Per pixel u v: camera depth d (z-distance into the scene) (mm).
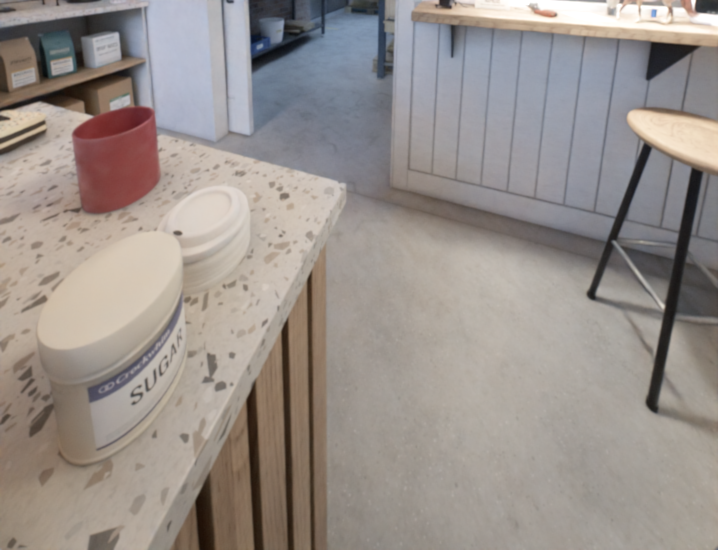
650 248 1235
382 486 680
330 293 1067
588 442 748
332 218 372
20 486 174
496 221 1376
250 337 243
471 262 1187
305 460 391
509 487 682
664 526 639
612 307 1043
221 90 1930
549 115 1290
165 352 203
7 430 194
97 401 177
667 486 688
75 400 174
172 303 206
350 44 4125
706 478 700
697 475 703
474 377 860
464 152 1427
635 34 902
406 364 885
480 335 957
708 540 624
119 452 186
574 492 677
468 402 811
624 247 1264
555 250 1244
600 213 1286
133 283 201
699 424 782
